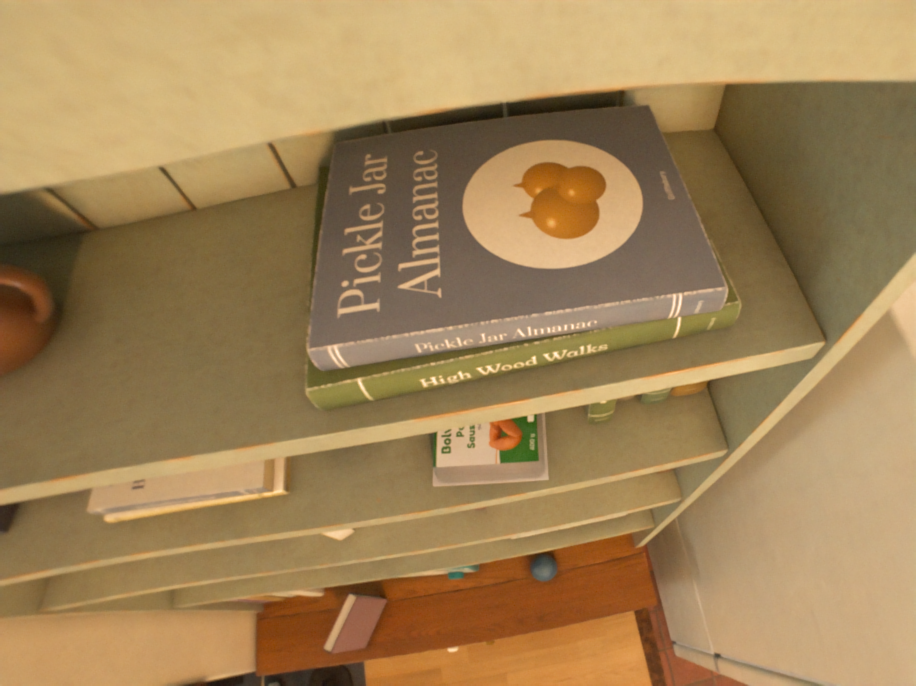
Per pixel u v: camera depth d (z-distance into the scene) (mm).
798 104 316
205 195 376
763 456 835
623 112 368
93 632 736
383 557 724
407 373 285
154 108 99
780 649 855
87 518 479
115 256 356
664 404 581
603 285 287
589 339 304
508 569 1297
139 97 96
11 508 474
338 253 293
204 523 487
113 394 298
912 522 481
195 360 313
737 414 520
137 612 821
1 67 85
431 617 1224
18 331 287
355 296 278
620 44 117
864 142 263
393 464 534
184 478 473
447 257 294
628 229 309
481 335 278
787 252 371
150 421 290
